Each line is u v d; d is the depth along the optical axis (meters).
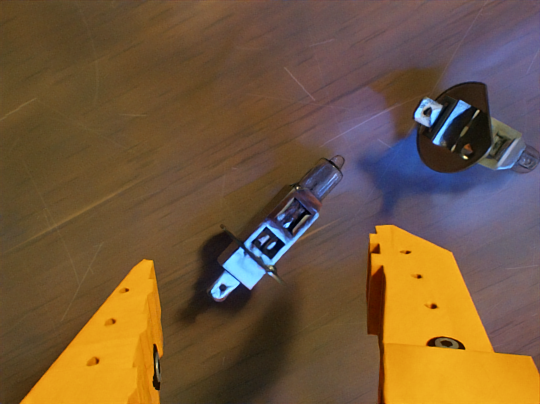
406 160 0.144
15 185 0.126
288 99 0.129
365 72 0.130
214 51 0.120
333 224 0.149
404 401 0.055
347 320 0.167
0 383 0.151
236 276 0.131
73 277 0.140
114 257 0.140
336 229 0.150
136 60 0.118
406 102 0.136
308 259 0.153
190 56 0.120
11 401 0.155
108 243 0.138
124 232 0.137
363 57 0.128
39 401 0.071
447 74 0.135
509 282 0.173
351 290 0.162
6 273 0.136
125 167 0.129
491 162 0.137
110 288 0.144
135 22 0.114
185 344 0.159
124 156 0.128
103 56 0.116
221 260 0.130
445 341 0.075
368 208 0.149
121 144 0.126
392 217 0.152
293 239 0.135
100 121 0.123
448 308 0.085
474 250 0.164
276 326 0.163
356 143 0.139
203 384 0.168
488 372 0.058
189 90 0.123
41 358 0.150
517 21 0.132
